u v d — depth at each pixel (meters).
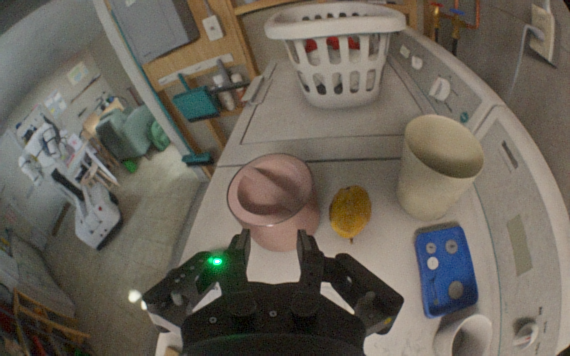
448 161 0.274
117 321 1.067
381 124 0.433
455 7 0.354
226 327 0.071
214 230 0.363
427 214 0.256
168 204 1.765
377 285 0.095
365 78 0.416
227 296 0.081
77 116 2.938
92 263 1.507
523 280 0.105
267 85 0.682
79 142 1.799
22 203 1.613
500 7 0.164
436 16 0.416
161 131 2.326
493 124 0.214
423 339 0.168
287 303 0.088
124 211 1.880
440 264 0.222
